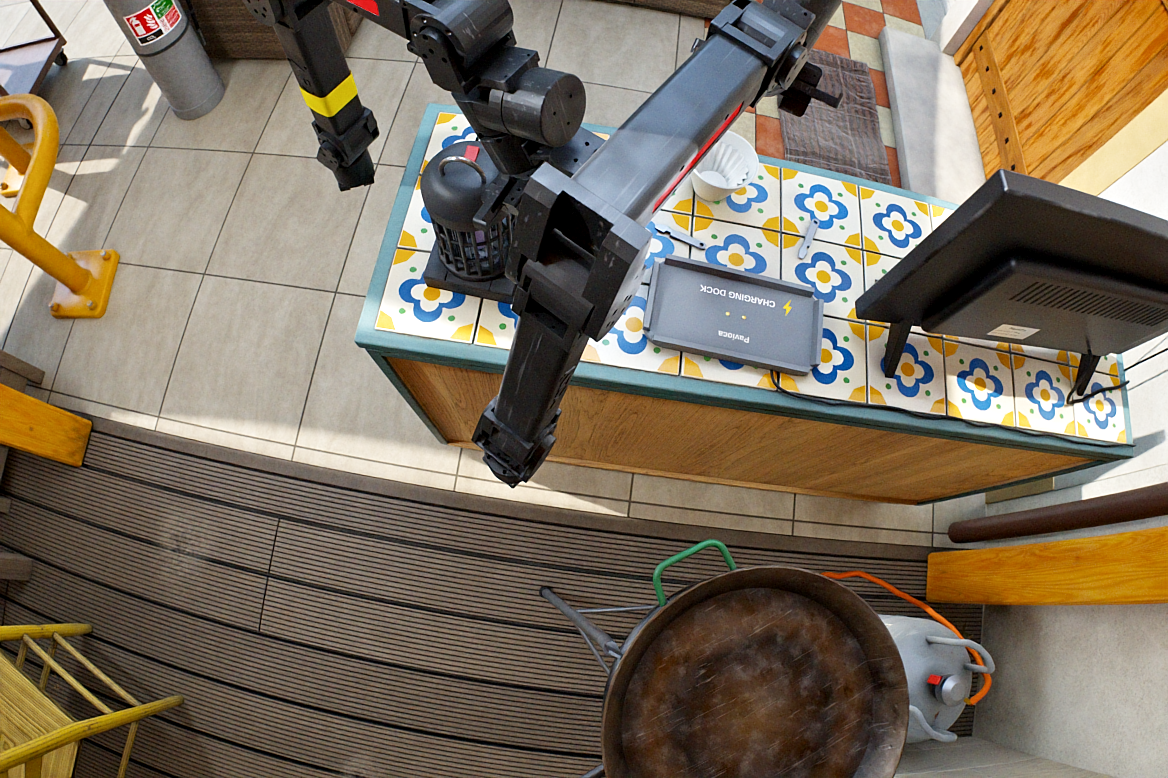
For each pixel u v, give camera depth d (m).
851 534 1.598
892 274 0.726
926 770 1.146
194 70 1.668
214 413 1.534
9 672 0.874
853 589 1.551
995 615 1.498
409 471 1.545
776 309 0.851
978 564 1.357
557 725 1.384
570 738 1.377
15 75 1.699
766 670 0.744
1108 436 0.862
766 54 0.425
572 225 0.415
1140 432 1.111
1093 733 1.019
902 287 0.718
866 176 1.974
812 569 1.562
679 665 0.738
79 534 1.379
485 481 1.557
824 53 2.149
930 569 1.561
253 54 1.851
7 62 1.719
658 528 1.560
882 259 0.914
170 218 1.700
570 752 1.386
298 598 1.414
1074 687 1.129
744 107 0.455
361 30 1.995
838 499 1.626
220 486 1.476
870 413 0.836
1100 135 1.371
